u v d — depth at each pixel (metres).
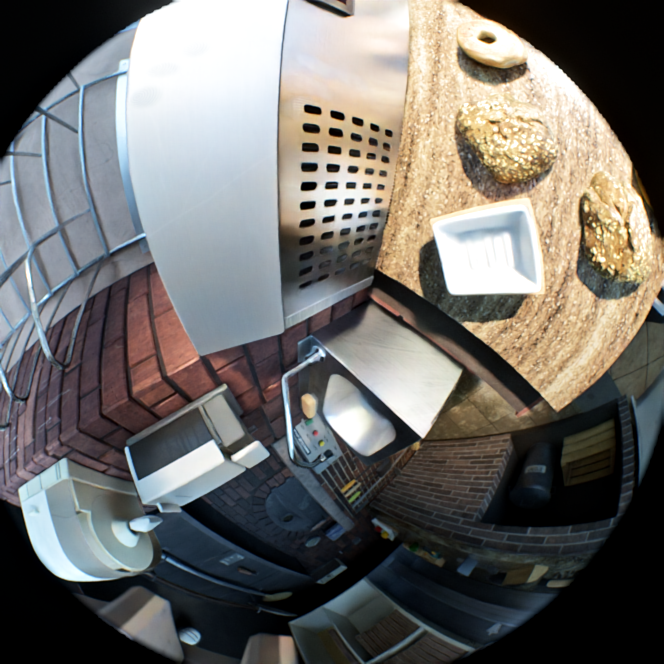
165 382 0.217
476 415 1.136
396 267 0.305
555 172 0.060
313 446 0.947
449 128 0.127
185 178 0.079
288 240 0.142
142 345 0.238
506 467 0.775
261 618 0.420
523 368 0.187
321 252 0.194
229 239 0.118
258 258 0.137
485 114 0.071
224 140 0.073
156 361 0.224
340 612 0.573
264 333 0.192
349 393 0.533
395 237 0.280
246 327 0.177
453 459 1.187
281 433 0.635
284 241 0.141
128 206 0.276
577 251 0.080
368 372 0.327
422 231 0.241
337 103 0.082
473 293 0.183
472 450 1.107
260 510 0.846
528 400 0.211
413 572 0.713
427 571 0.756
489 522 0.574
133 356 0.223
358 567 1.232
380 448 0.370
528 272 0.129
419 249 0.259
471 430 1.208
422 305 0.336
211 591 0.395
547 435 0.618
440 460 1.295
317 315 0.359
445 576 0.591
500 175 0.110
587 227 0.054
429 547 0.690
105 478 0.173
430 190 0.199
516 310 0.177
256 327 0.182
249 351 0.298
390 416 0.292
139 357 0.224
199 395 0.275
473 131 0.097
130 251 0.352
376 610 0.532
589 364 0.092
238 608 0.428
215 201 0.097
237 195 0.100
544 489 0.391
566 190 0.060
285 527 0.904
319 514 1.032
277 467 0.914
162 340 0.248
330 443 1.003
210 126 0.063
